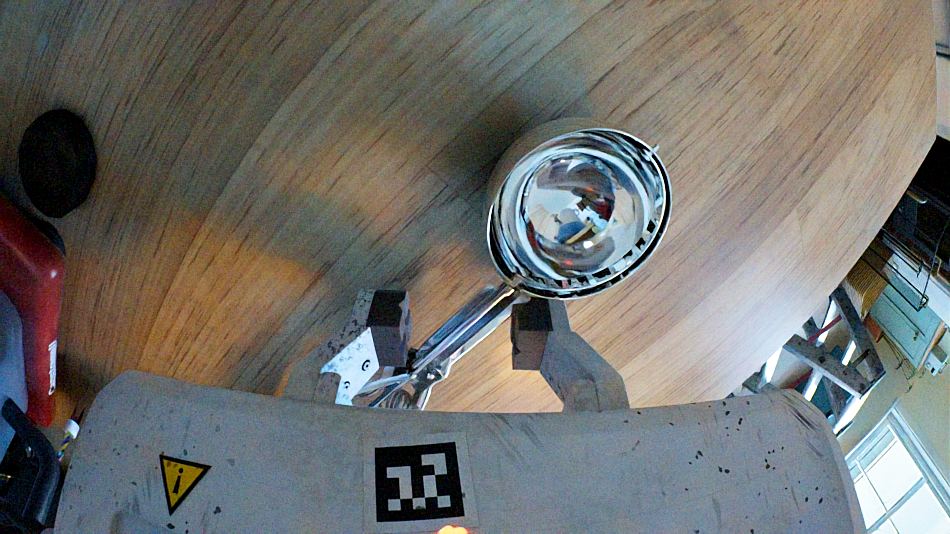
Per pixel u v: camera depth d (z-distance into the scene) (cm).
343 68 9.1
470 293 13.6
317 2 7.9
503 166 8.6
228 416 7.5
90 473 5.7
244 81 8.7
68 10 5.6
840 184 12.9
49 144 6.9
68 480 5.4
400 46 9.0
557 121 8.4
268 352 13.9
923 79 8.9
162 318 12.4
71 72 6.9
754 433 6.7
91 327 12.1
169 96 8.4
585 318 14.9
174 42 7.6
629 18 8.9
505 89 9.9
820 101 10.3
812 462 5.7
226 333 13.2
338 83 9.3
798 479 5.5
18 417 7.9
